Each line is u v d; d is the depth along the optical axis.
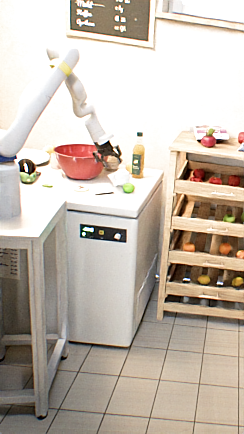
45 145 2.340
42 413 1.537
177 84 2.229
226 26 2.091
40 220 1.389
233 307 2.439
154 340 2.063
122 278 1.810
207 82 2.227
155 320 2.217
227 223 2.026
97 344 1.977
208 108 2.277
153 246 2.256
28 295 1.835
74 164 1.840
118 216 1.717
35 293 1.356
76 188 1.782
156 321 2.210
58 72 1.385
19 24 2.113
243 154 1.941
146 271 2.129
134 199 1.788
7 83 2.216
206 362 1.966
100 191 1.823
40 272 1.328
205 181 2.180
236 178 2.141
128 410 1.644
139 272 1.929
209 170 2.358
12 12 2.093
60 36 2.136
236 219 2.245
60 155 1.830
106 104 2.262
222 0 2.258
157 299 2.407
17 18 2.103
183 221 2.018
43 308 1.402
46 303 1.851
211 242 2.573
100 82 2.220
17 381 1.703
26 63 2.181
